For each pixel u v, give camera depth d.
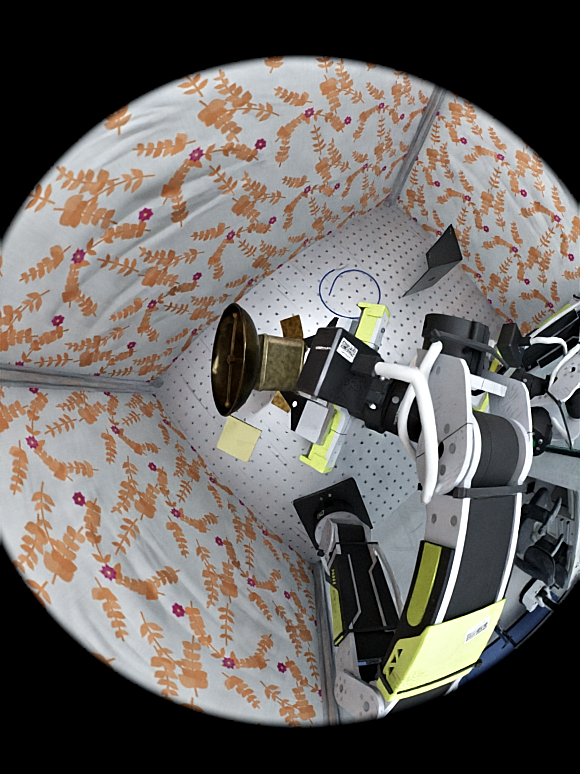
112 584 0.109
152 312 0.304
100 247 0.145
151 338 0.352
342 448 0.474
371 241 0.491
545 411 0.173
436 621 0.061
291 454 0.474
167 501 0.283
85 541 0.120
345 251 0.490
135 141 0.071
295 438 0.475
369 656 0.105
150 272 0.238
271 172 0.220
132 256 0.193
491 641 1.174
